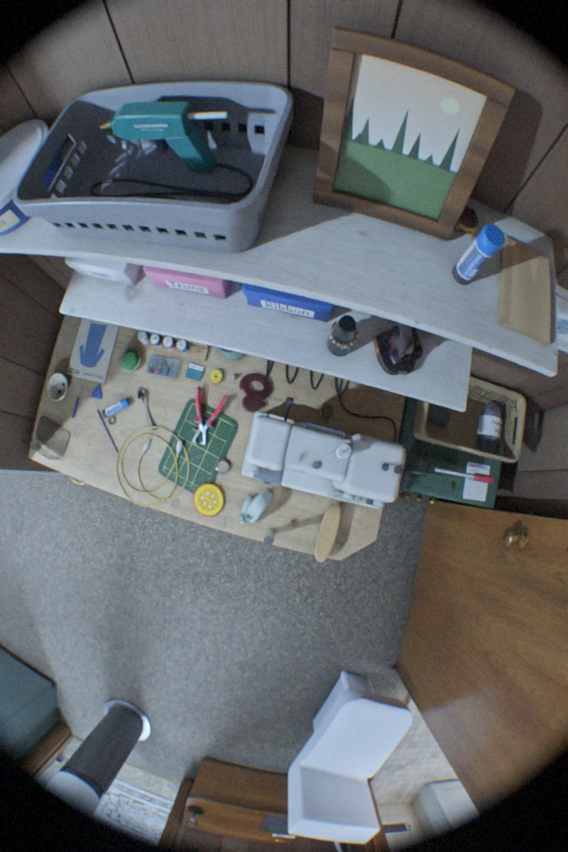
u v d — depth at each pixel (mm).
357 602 1794
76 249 425
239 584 1814
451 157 317
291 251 419
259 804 1288
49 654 1736
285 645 1766
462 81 229
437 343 712
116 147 444
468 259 369
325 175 382
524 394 1078
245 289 657
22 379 1100
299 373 1197
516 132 291
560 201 351
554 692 561
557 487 985
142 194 426
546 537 818
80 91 350
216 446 1167
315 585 1810
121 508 1868
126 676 1731
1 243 433
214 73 331
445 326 406
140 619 1784
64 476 1890
